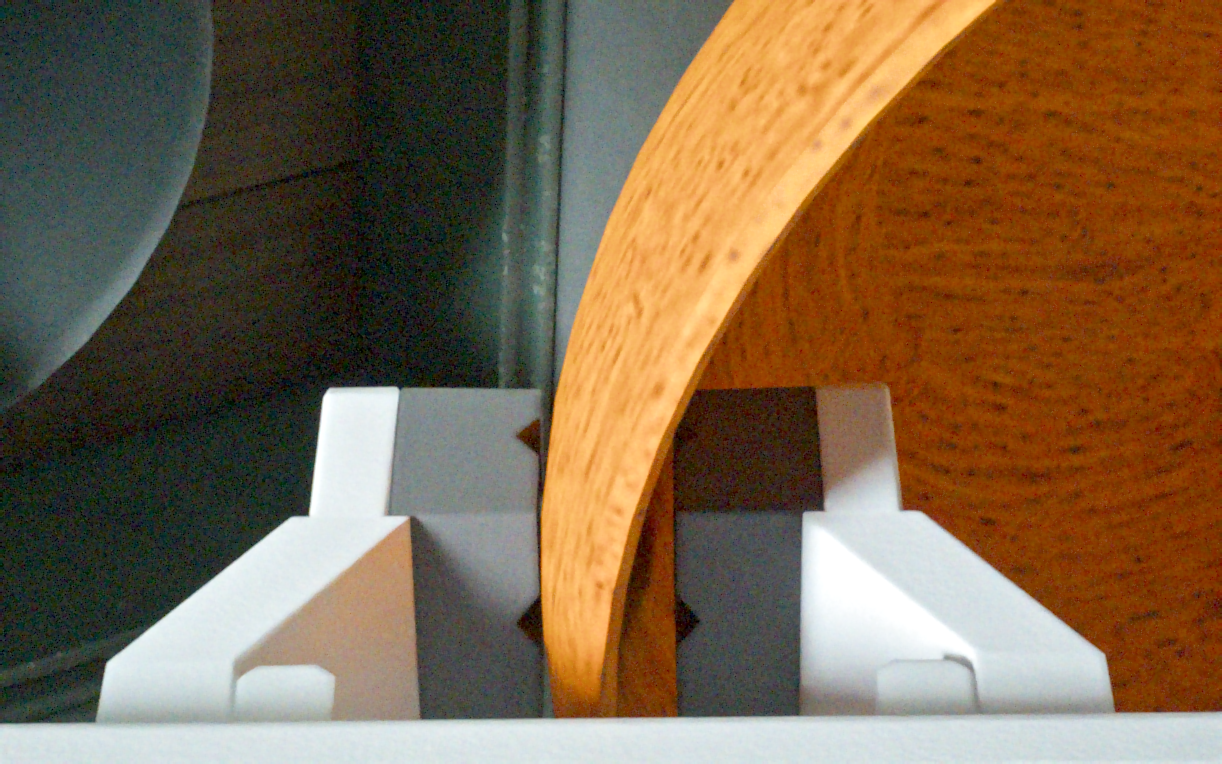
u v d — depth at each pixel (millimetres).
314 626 225
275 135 1613
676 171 217
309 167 1632
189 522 1602
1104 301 282
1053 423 286
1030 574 287
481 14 1495
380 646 234
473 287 1571
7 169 1285
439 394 244
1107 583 290
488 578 236
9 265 1266
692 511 233
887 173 268
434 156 1571
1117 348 286
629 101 1441
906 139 266
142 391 1649
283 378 1688
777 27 215
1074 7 264
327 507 233
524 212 1525
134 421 1655
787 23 214
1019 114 269
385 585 232
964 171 270
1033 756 198
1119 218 278
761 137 209
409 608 236
